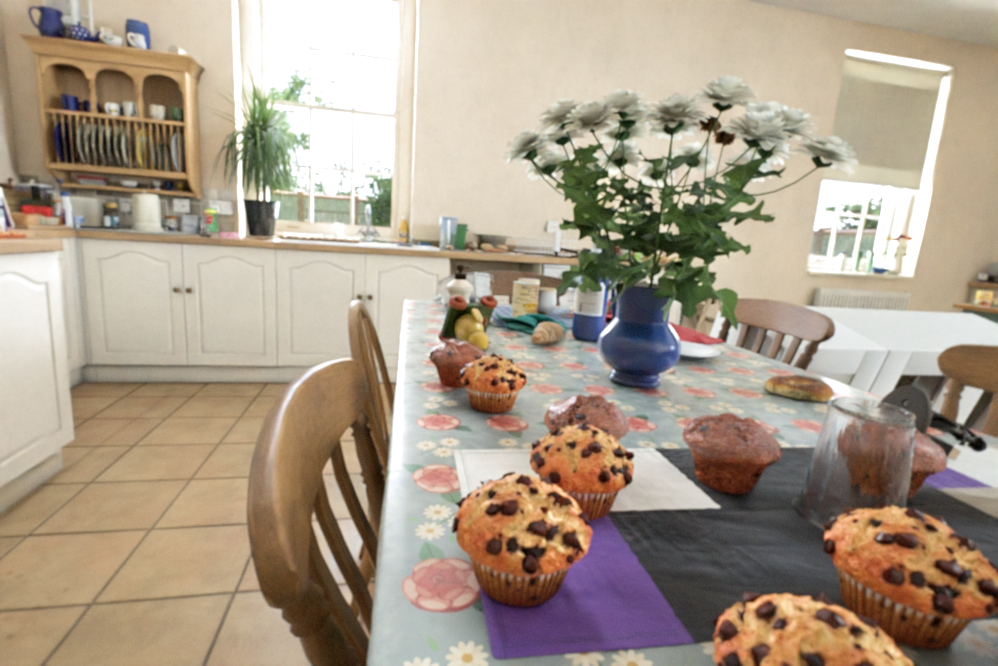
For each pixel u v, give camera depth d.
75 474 1.961
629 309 0.882
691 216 0.756
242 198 3.575
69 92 3.158
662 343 0.859
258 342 3.138
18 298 1.665
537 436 0.646
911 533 0.329
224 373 3.180
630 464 0.457
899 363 1.622
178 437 2.350
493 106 3.710
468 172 3.764
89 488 1.868
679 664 0.305
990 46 4.472
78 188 3.273
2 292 1.595
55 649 1.178
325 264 3.133
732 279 4.393
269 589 0.318
